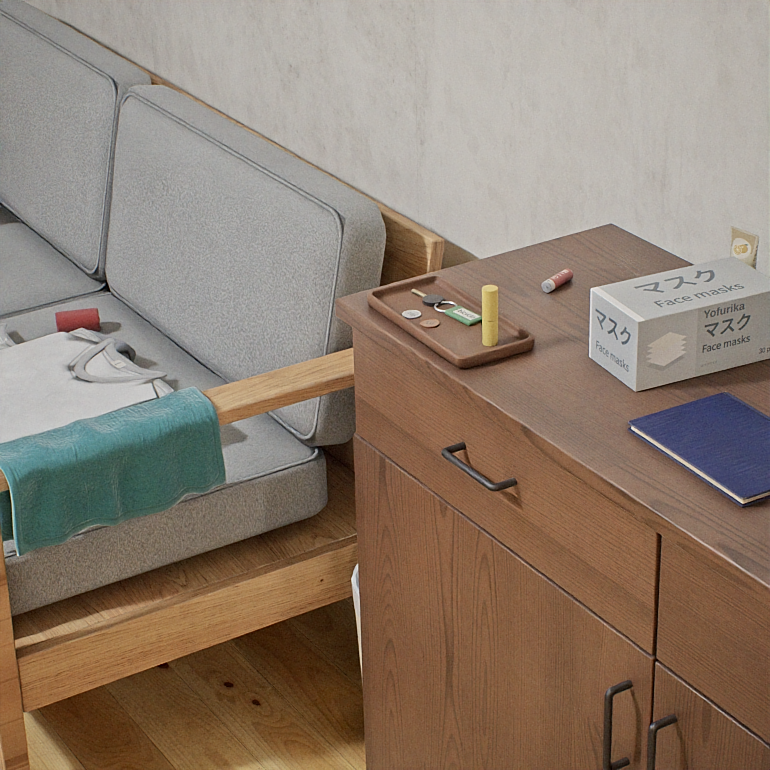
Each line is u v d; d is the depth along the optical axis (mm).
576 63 2548
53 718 2971
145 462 2600
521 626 2218
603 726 2058
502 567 2220
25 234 3654
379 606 2521
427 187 2955
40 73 3521
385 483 2415
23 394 2819
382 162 3052
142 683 3046
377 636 2550
